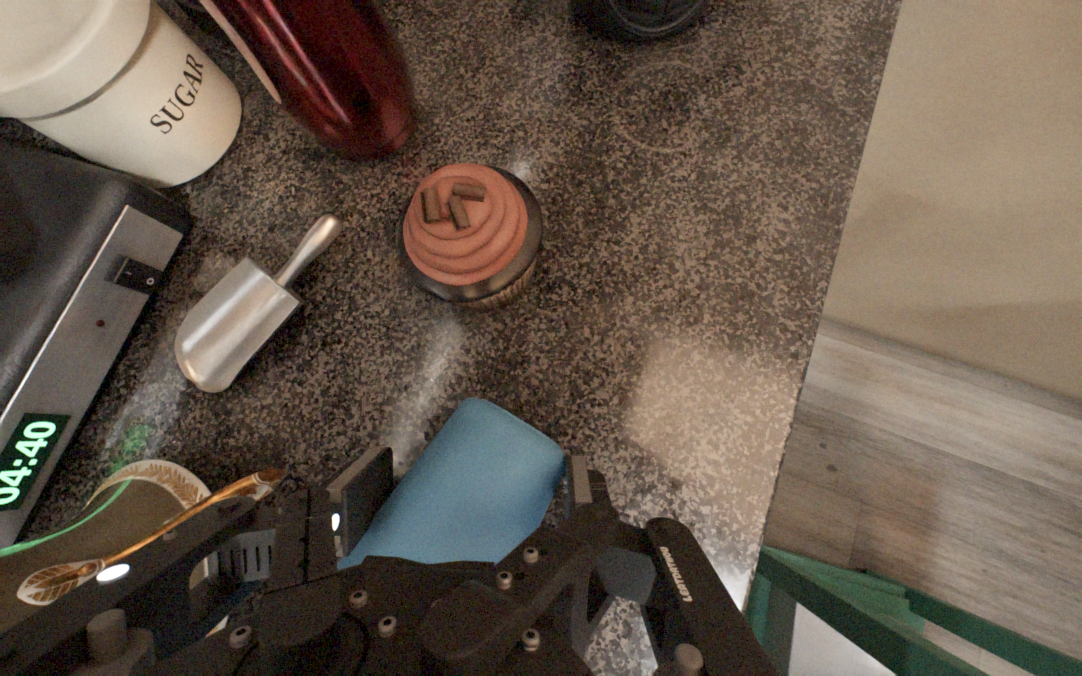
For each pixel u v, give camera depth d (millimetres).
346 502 129
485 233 164
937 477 989
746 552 178
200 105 229
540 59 249
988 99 479
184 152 234
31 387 188
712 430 191
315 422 208
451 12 264
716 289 207
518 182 187
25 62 179
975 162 554
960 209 630
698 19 246
